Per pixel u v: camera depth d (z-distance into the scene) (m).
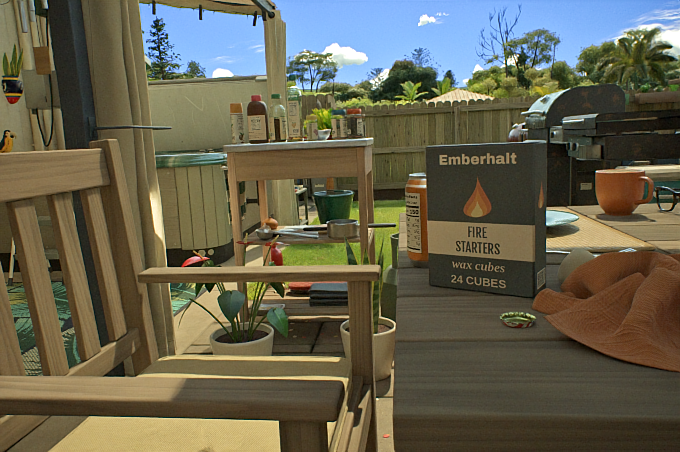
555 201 3.804
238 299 1.888
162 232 2.243
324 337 2.563
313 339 2.545
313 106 8.363
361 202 2.330
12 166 0.878
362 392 1.092
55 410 0.599
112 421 0.884
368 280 1.085
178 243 4.073
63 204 0.993
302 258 4.273
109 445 0.814
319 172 2.330
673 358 0.410
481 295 0.602
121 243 1.159
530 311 0.537
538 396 0.368
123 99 2.016
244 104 5.783
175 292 3.449
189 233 4.045
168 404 0.579
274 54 4.738
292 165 2.338
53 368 0.924
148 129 2.165
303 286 2.760
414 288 0.636
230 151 2.344
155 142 6.130
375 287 2.071
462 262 0.613
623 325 0.441
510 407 0.356
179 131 6.031
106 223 1.157
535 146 0.551
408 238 0.736
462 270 0.614
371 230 2.628
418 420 0.352
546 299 0.533
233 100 5.768
